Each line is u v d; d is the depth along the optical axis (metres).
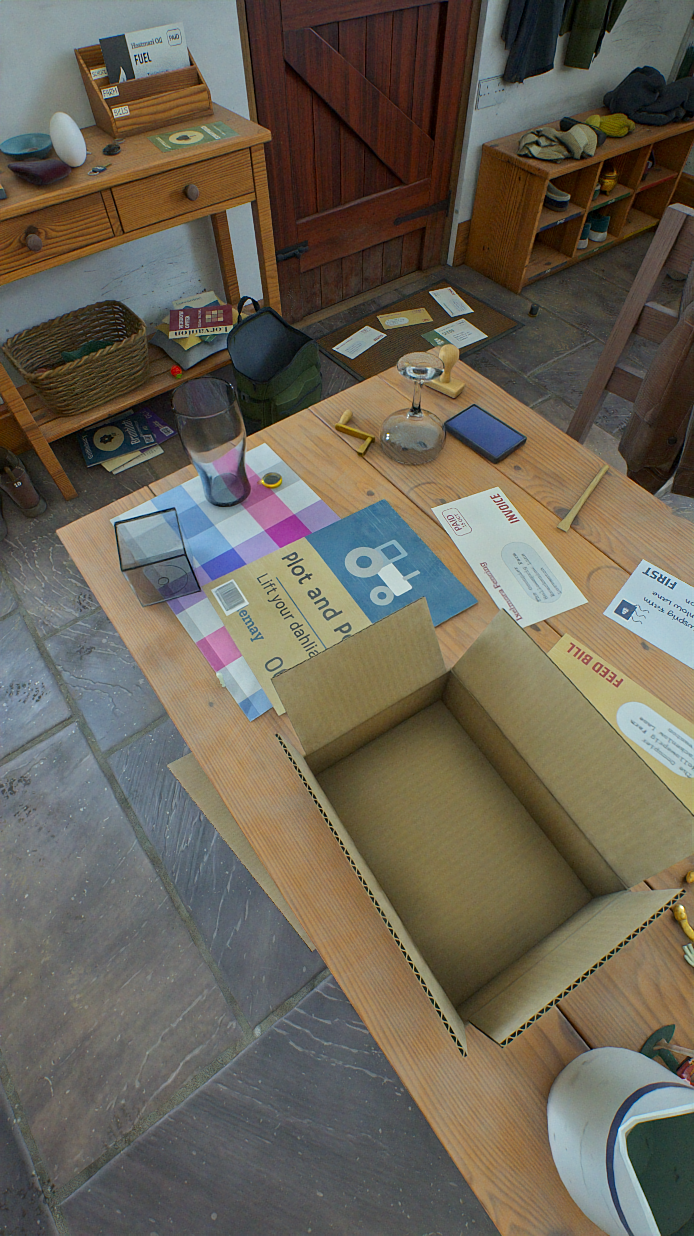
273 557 0.726
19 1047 1.060
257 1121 1.002
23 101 1.331
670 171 2.537
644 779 0.427
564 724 0.471
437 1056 0.456
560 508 0.772
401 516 0.767
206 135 1.381
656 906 0.373
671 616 0.677
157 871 1.231
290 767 0.586
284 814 0.561
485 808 0.557
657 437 0.962
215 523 0.762
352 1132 0.992
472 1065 0.453
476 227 2.425
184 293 1.916
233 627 0.672
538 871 0.526
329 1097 1.019
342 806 0.560
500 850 0.536
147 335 1.896
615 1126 0.321
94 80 1.329
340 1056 1.051
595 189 2.319
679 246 0.848
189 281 1.897
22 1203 0.941
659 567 0.718
